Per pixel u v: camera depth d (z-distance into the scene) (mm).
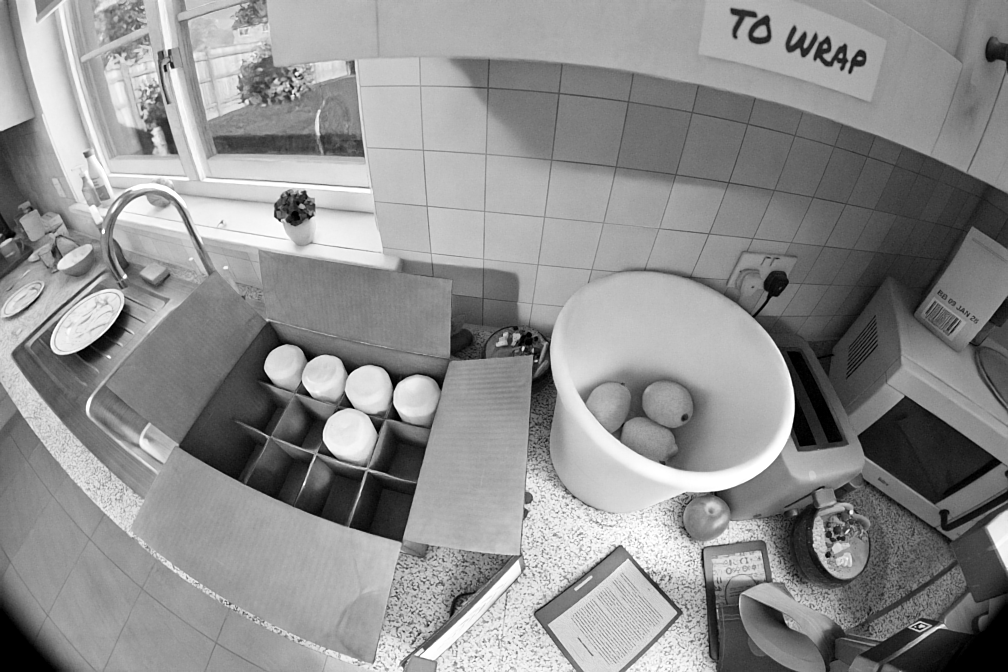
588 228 540
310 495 322
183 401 294
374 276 426
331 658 479
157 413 257
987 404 166
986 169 107
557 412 384
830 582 184
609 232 539
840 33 103
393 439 440
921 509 210
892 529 225
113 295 588
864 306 565
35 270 591
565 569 310
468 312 677
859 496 300
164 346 302
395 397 422
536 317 663
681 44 125
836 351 553
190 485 226
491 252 587
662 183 482
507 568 248
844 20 100
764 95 129
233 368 380
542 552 332
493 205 537
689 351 447
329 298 441
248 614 198
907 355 284
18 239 597
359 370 449
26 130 568
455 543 231
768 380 303
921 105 106
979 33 70
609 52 132
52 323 463
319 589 182
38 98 500
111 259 352
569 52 134
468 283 633
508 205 534
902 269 494
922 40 89
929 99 103
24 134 581
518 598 278
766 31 112
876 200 428
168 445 469
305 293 444
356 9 131
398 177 528
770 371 306
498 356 550
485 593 224
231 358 383
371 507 346
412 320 434
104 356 454
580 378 511
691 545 317
